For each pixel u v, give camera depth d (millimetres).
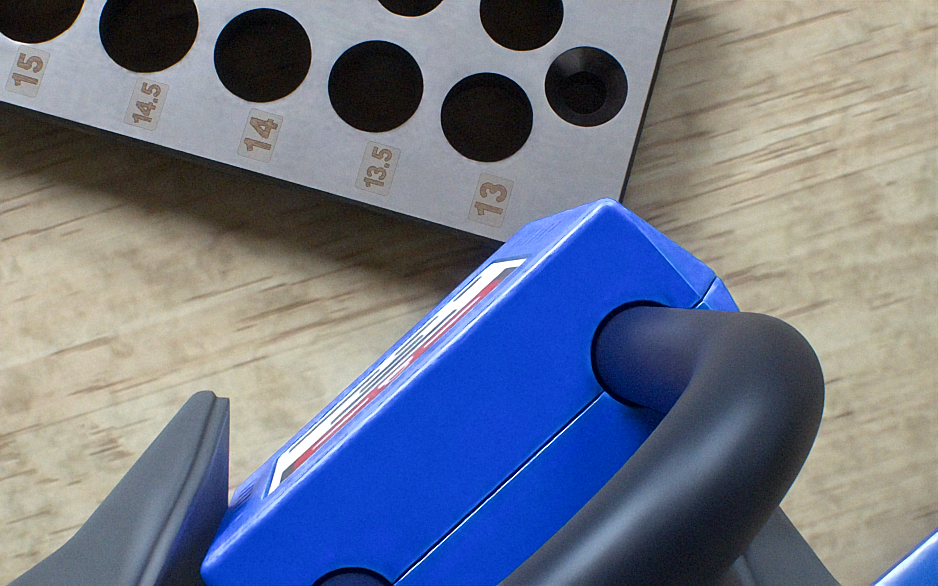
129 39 265
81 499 255
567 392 118
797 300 260
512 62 255
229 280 260
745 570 118
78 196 261
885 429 257
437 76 255
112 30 265
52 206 261
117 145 263
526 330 117
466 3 256
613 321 116
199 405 138
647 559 72
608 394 118
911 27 266
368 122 263
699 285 119
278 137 253
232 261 260
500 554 117
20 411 256
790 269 261
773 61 265
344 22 256
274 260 260
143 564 113
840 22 266
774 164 263
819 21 266
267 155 253
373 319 259
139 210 261
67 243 260
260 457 256
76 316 259
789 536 122
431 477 117
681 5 267
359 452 117
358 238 261
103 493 255
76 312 259
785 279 260
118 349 258
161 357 258
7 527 254
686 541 72
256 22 264
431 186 252
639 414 118
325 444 121
